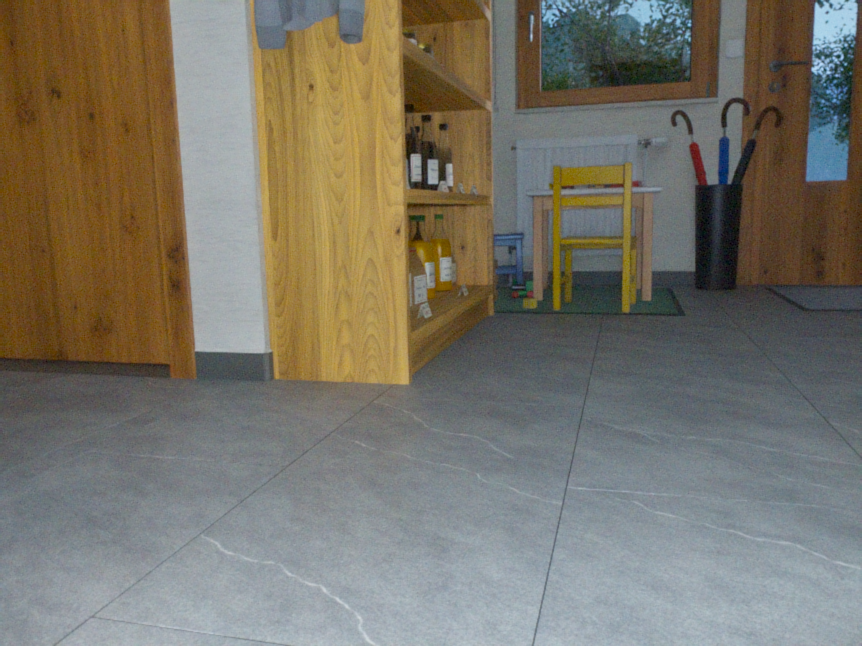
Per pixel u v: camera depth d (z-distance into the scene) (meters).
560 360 1.943
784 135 3.455
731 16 3.464
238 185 1.722
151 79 1.721
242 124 1.695
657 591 0.768
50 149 1.971
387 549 0.878
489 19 2.614
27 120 1.976
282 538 0.915
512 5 3.713
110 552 0.887
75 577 0.827
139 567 0.848
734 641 0.677
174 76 1.716
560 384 1.679
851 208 3.428
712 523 0.929
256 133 1.711
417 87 2.169
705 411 1.432
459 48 2.670
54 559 0.872
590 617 0.723
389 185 1.647
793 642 0.674
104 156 1.931
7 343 2.108
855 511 0.955
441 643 0.685
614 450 1.216
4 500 1.060
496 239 3.375
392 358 1.709
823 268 3.498
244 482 1.109
